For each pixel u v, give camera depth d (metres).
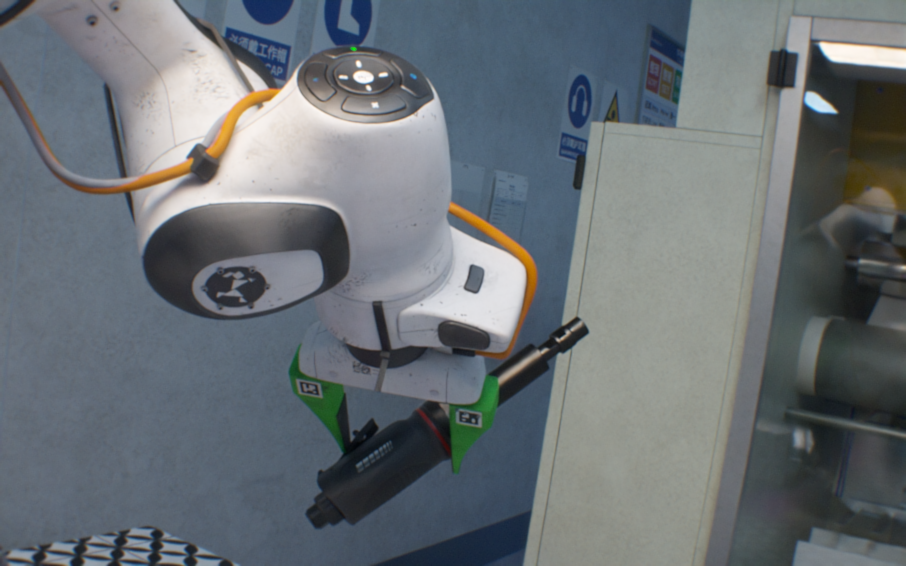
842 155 1.657
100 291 2.063
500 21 3.197
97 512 2.132
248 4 2.281
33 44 1.832
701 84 1.358
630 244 1.407
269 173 0.539
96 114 1.985
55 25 0.546
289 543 2.705
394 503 3.106
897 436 1.474
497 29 3.189
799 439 1.697
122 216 2.083
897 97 1.658
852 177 1.697
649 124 4.283
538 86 3.461
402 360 0.685
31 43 1.827
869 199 1.681
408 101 0.541
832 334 1.574
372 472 0.796
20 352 1.914
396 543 3.149
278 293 0.568
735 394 1.326
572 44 3.623
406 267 0.606
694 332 1.357
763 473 1.516
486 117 3.213
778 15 1.305
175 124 0.575
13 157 1.837
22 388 1.929
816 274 1.609
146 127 0.588
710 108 1.352
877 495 2.027
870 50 1.760
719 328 1.339
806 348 1.584
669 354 1.374
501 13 3.195
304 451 2.704
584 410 1.435
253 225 0.539
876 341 1.539
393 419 3.034
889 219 2.165
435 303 0.629
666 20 4.315
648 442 1.386
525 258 0.664
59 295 1.976
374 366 0.689
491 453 3.573
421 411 0.816
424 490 3.239
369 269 0.599
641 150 1.401
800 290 1.530
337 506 0.789
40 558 1.248
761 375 1.285
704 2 1.357
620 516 1.403
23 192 1.868
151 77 0.597
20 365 1.918
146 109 0.597
